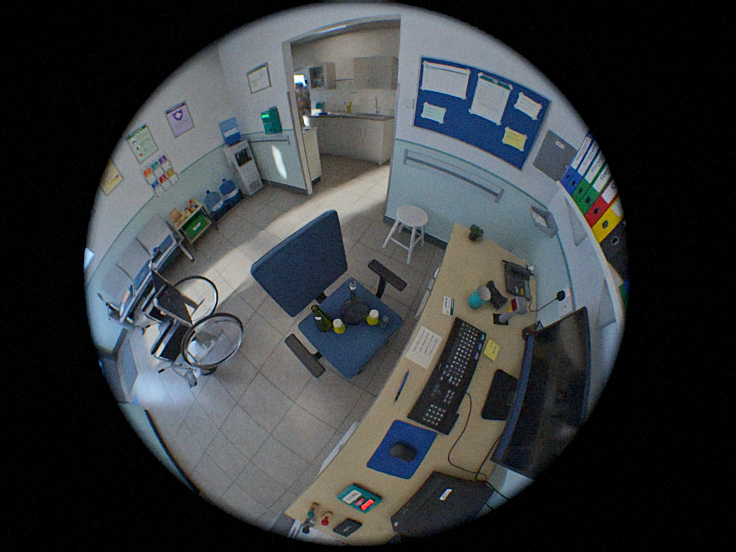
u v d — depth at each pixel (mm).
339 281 1644
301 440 911
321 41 1363
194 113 1056
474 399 498
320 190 2457
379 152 2700
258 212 2253
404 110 945
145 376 898
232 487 513
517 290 712
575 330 253
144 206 1104
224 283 1636
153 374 950
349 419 1025
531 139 558
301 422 996
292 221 2100
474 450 370
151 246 1364
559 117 307
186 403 899
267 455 796
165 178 1224
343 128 2590
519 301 516
